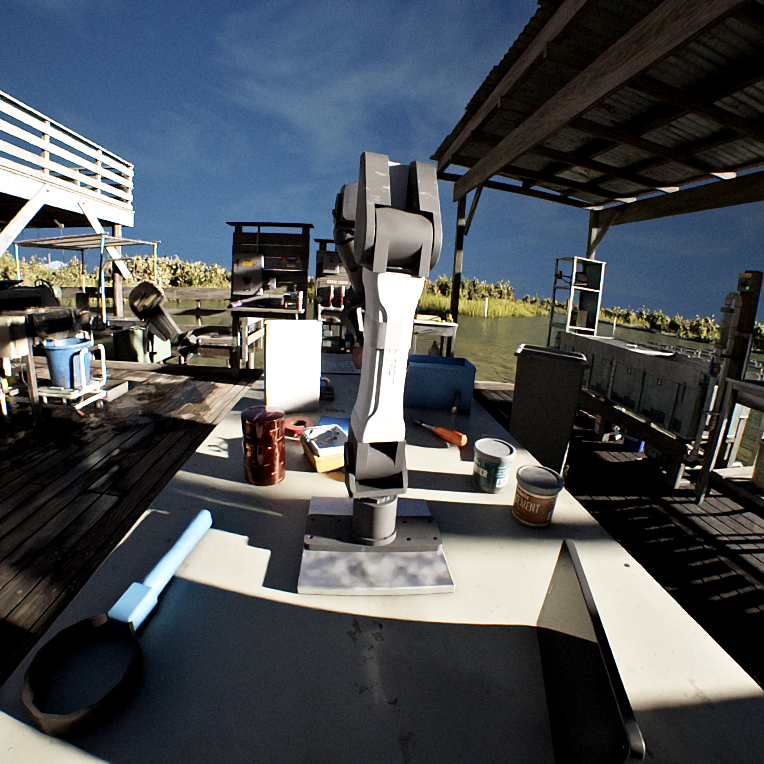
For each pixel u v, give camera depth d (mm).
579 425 3718
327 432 786
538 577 441
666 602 380
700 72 1631
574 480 2511
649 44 1184
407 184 419
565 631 277
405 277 393
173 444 2567
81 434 2467
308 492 620
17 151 4045
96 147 5807
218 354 6707
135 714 231
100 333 4404
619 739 159
